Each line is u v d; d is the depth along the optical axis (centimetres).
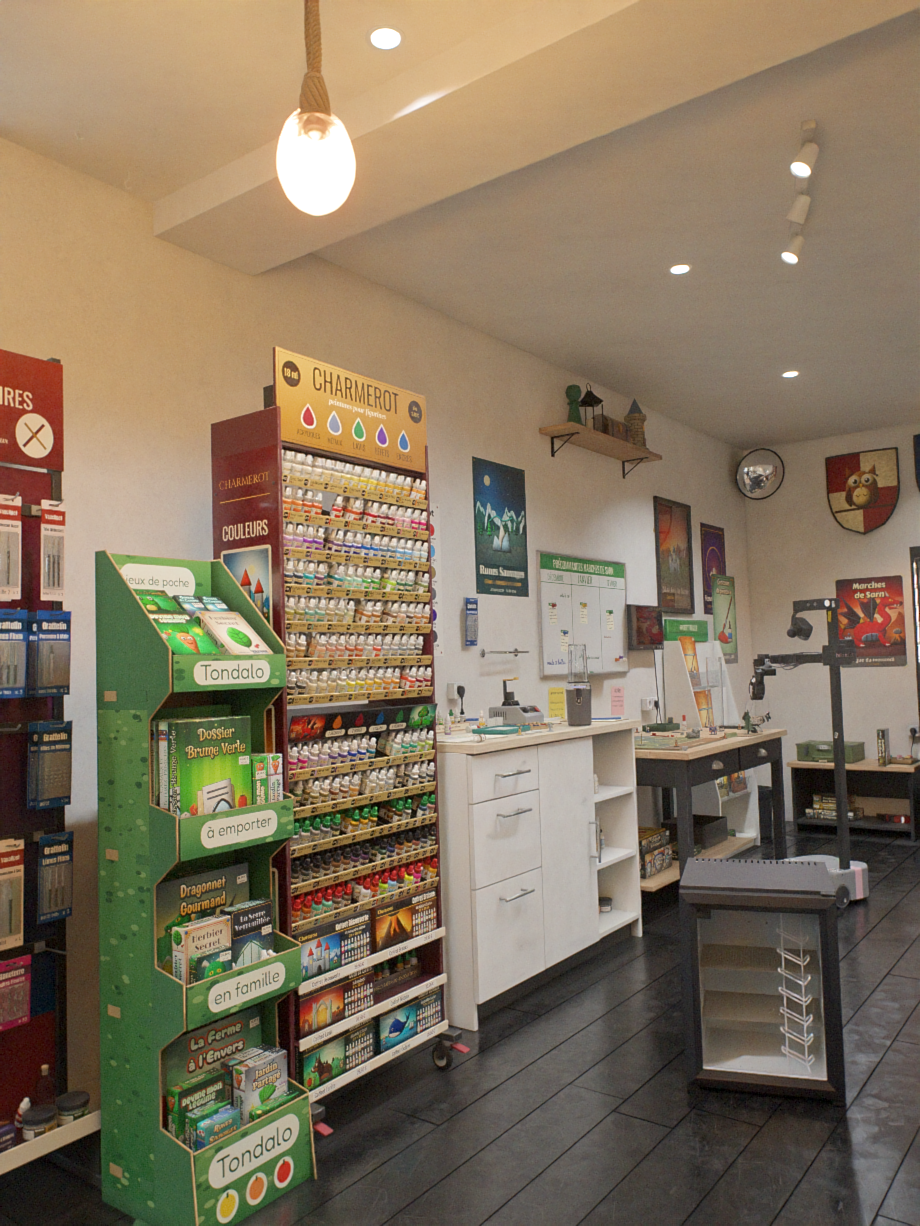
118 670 208.4
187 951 197.6
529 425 443.3
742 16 190.4
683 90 214.7
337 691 245.7
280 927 228.1
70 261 256.5
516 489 430.9
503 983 307.2
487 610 407.1
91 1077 248.4
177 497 280.5
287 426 235.8
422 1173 214.8
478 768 302.6
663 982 335.9
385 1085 260.5
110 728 209.7
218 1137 195.9
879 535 619.6
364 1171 216.6
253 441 237.9
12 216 243.9
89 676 254.3
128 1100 202.6
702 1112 239.6
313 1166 214.1
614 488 510.3
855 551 628.4
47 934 225.1
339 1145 228.6
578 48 198.8
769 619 661.8
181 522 281.2
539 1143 226.6
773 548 661.2
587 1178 210.7
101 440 261.1
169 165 258.4
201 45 209.2
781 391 525.4
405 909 260.2
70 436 253.7
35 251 248.5
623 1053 276.7
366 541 255.9
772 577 661.2
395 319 367.6
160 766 201.0
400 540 285.1
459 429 397.9
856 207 310.1
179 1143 192.2
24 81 220.0
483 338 416.2
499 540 417.4
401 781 266.3
